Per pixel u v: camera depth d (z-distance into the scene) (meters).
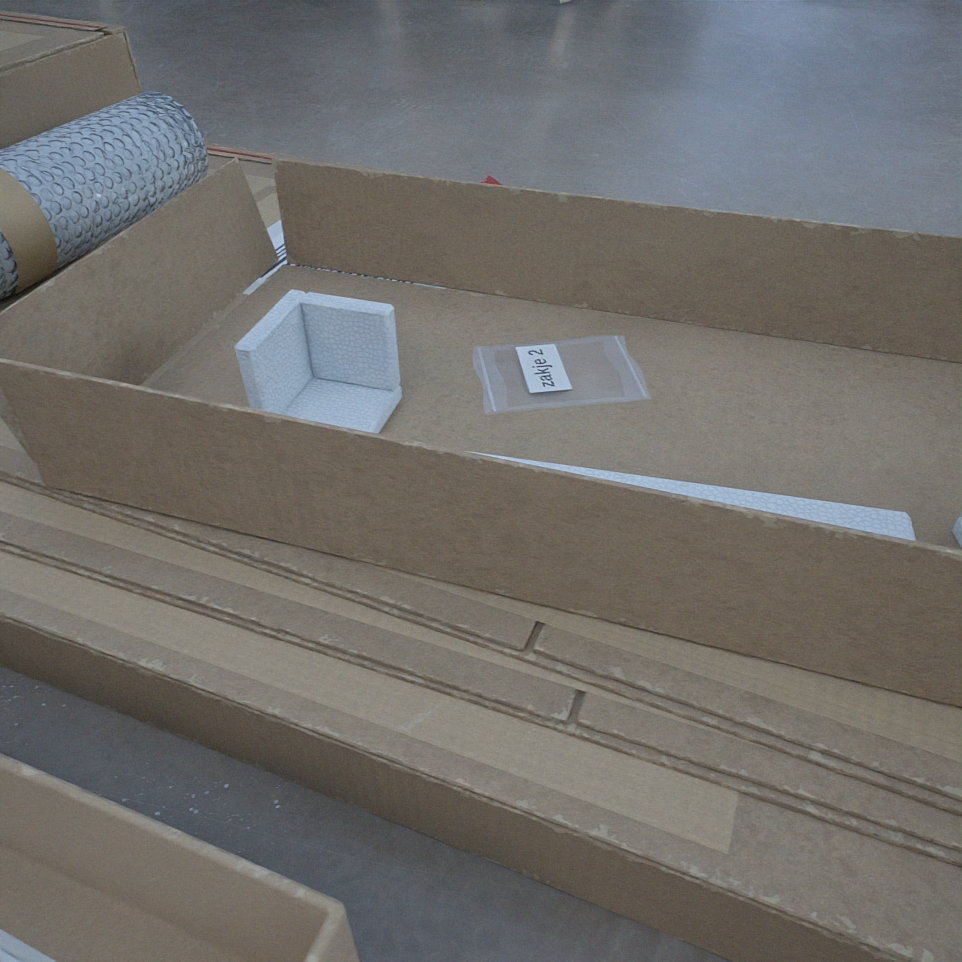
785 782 0.349
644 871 0.342
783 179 1.026
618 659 0.387
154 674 0.409
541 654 0.393
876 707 0.366
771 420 0.518
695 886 0.334
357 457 0.384
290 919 0.297
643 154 1.097
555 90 1.309
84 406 0.423
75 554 0.453
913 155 1.078
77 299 0.501
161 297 0.563
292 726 0.386
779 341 0.588
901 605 0.337
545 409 0.530
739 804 0.350
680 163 1.071
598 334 0.598
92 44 0.831
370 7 1.747
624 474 0.435
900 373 0.556
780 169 1.050
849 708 0.366
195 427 0.406
